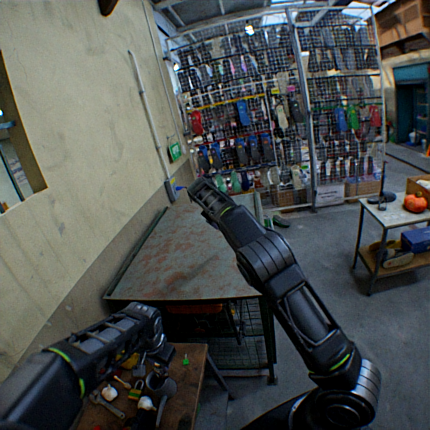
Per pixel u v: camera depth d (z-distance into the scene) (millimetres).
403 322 1202
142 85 1521
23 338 488
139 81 1499
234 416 1032
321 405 262
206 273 897
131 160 1368
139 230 1364
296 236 2595
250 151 2733
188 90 2430
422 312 1189
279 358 1335
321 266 2034
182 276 914
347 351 268
